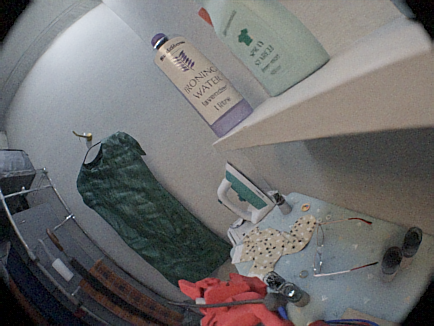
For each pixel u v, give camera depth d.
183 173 0.764
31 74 0.442
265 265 0.322
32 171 0.433
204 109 0.217
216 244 0.707
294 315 0.159
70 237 0.488
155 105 0.723
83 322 0.228
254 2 0.079
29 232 0.247
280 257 0.324
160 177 0.741
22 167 0.353
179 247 0.684
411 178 0.101
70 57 0.558
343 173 0.269
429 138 0.053
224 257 0.757
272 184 0.786
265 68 0.128
